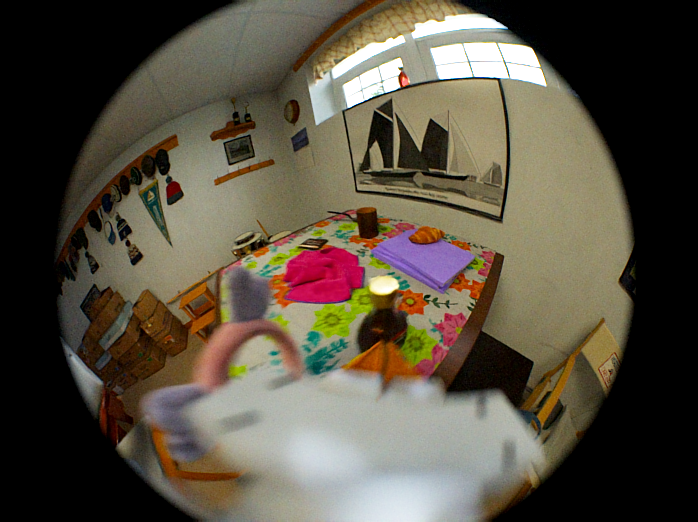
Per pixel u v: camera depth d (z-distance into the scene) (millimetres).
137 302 741
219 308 401
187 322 1430
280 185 1639
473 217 543
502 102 162
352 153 879
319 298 376
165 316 1074
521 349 482
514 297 489
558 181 158
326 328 308
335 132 881
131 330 635
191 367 1005
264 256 618
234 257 1636
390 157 704
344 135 845
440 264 347
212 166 1079
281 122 1264
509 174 323
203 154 953
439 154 506
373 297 155
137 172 473
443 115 377
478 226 541
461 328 245
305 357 261
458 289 321
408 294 343
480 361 295
